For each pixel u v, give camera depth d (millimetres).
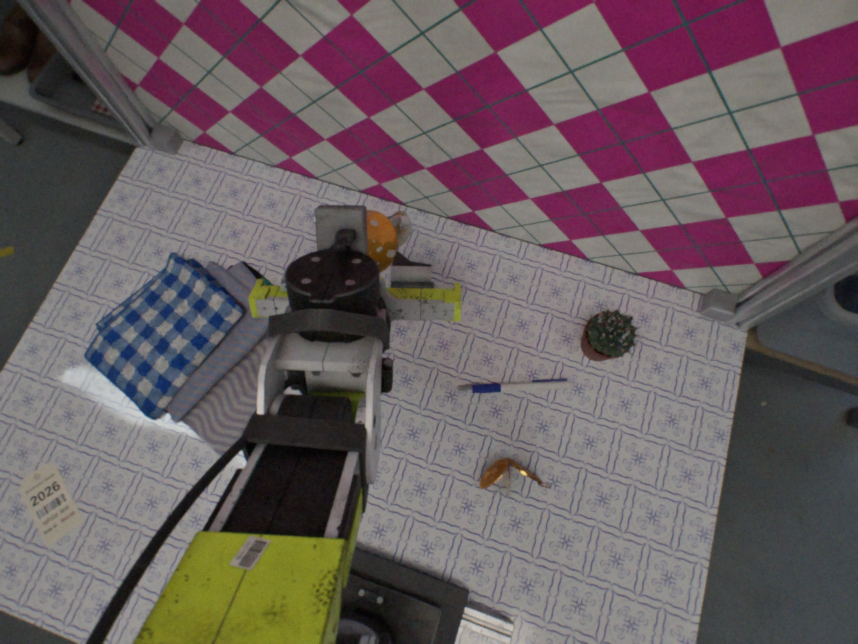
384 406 630
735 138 429
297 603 212
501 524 588
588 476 603
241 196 721
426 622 523
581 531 585
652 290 672
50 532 591
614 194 545
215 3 484
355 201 717
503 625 540
